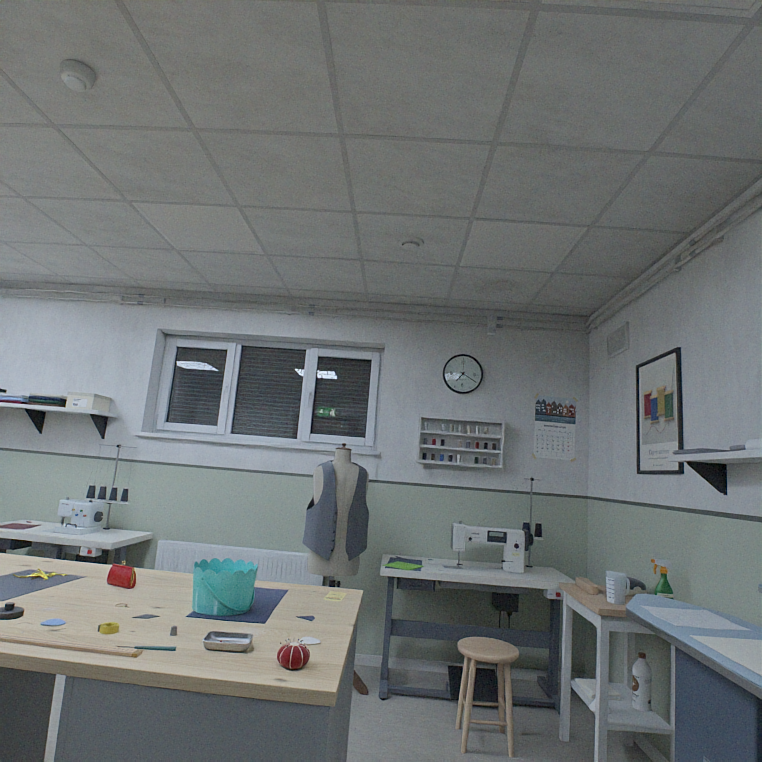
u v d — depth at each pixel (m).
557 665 3.085
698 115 1.693
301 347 4.046
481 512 3.613
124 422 3.813
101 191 2.530
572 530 3.570
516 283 3.317
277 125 1.936
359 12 1.417
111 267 3.593
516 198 2.314
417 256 3.028
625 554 2.958
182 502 3.692
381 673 3.110
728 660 1.322
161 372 4.045
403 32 1.473
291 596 1.677
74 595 1.462
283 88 1.738
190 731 0.980
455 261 3.054
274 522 3.646
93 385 3.873
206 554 3.515
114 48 1.603
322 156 2.114
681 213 2.312
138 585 1.642
